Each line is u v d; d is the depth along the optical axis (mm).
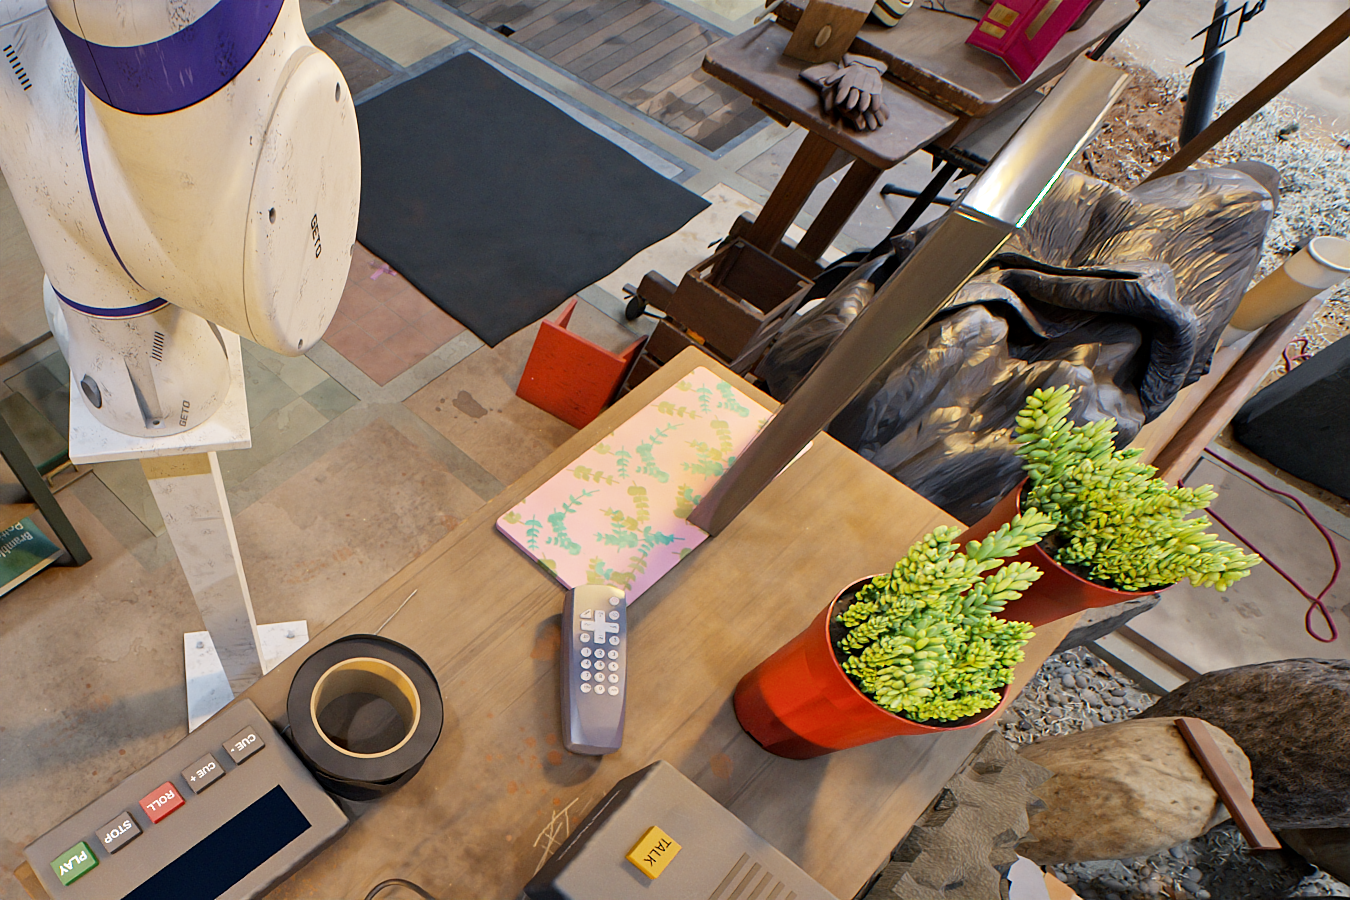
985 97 1004
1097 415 606
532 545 428
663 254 1823
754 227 1374
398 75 2126
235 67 285
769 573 427
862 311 370
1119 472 306
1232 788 934
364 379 1647
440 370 1660
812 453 463
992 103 1002
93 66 286
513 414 1608
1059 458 330
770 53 1092
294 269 382
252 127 310
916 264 267
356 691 392
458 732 385
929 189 1279
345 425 1592
